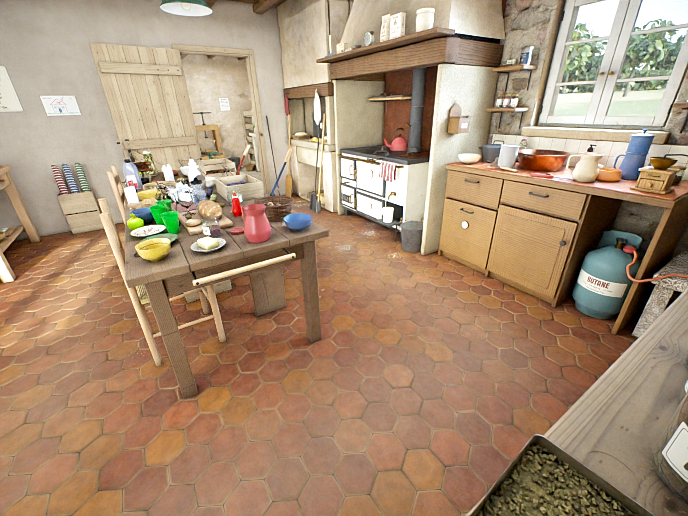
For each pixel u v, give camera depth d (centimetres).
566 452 39.8
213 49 399.9
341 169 391.2
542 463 40.2
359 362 178.3
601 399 50.0
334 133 389.3
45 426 145.7
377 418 146.0
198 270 139.7
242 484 121.5
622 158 213.5
